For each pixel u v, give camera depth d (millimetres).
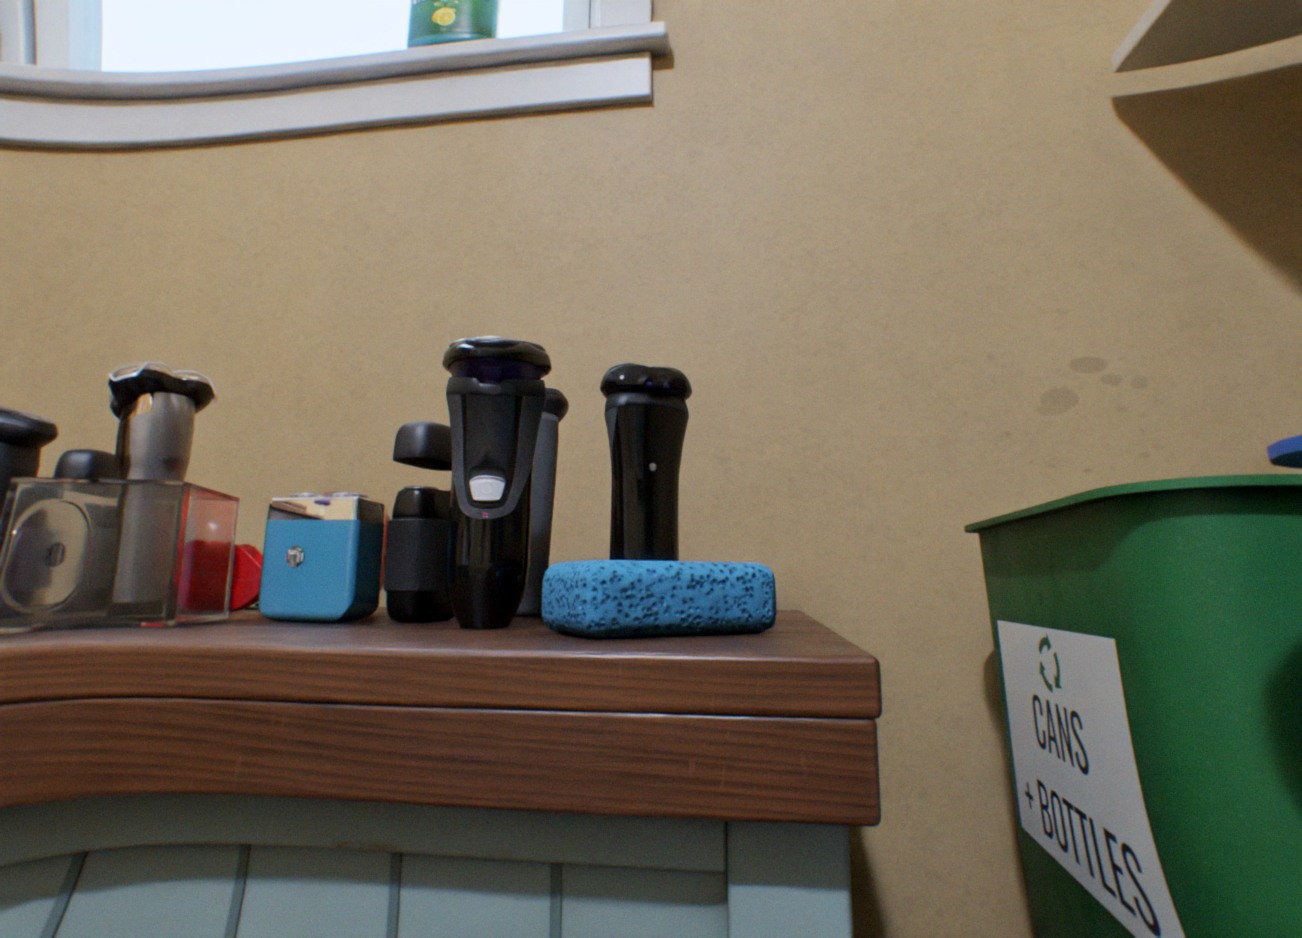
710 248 730
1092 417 649
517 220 765
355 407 749
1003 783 603
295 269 790
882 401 677
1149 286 665
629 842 273
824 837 263
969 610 633
